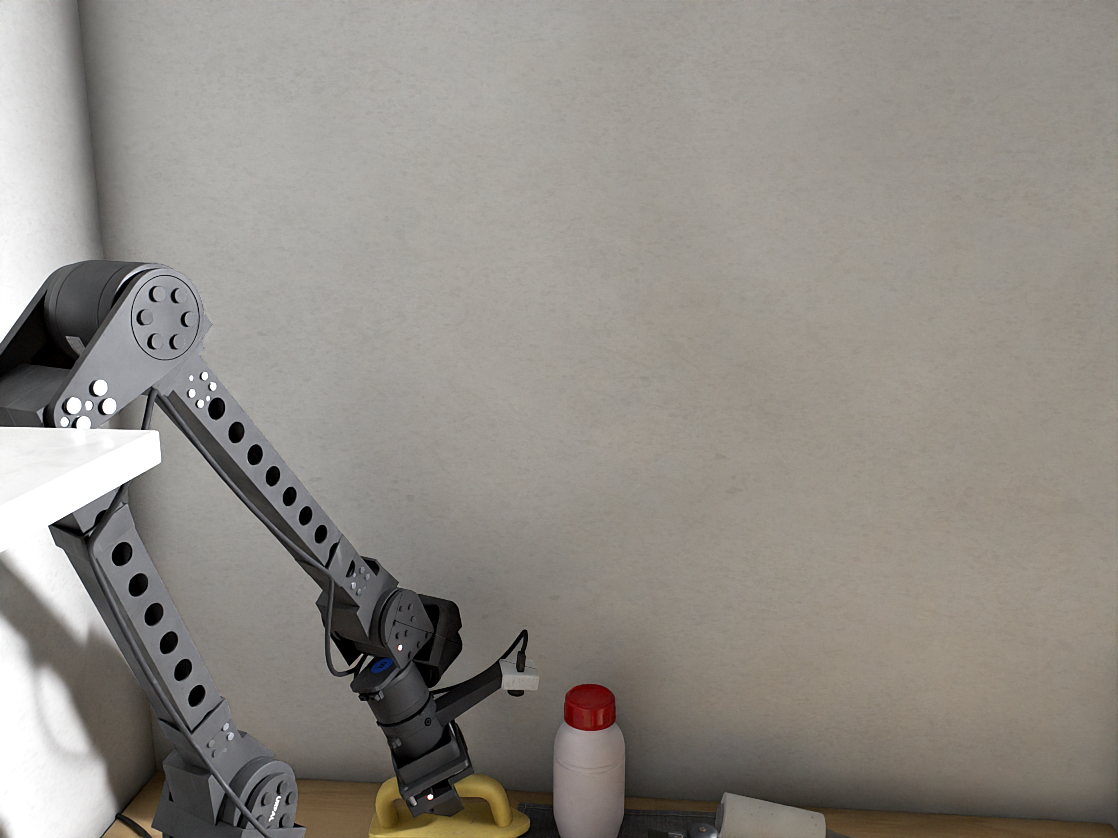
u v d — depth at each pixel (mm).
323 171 989
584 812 1001
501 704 1107
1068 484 994
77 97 976
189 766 747
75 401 570
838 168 944
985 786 1077
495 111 961
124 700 1092
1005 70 911
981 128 925
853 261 963
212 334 1038
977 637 1039
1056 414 979
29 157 903
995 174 933
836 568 1036
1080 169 925
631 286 987
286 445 1059
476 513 1058
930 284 961
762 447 1013
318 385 1041
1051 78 909
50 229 937
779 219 960
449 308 1009
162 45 975
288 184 995
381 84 964
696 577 1052
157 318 618
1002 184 934
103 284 607
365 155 981
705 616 1061
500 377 1021
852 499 1017
